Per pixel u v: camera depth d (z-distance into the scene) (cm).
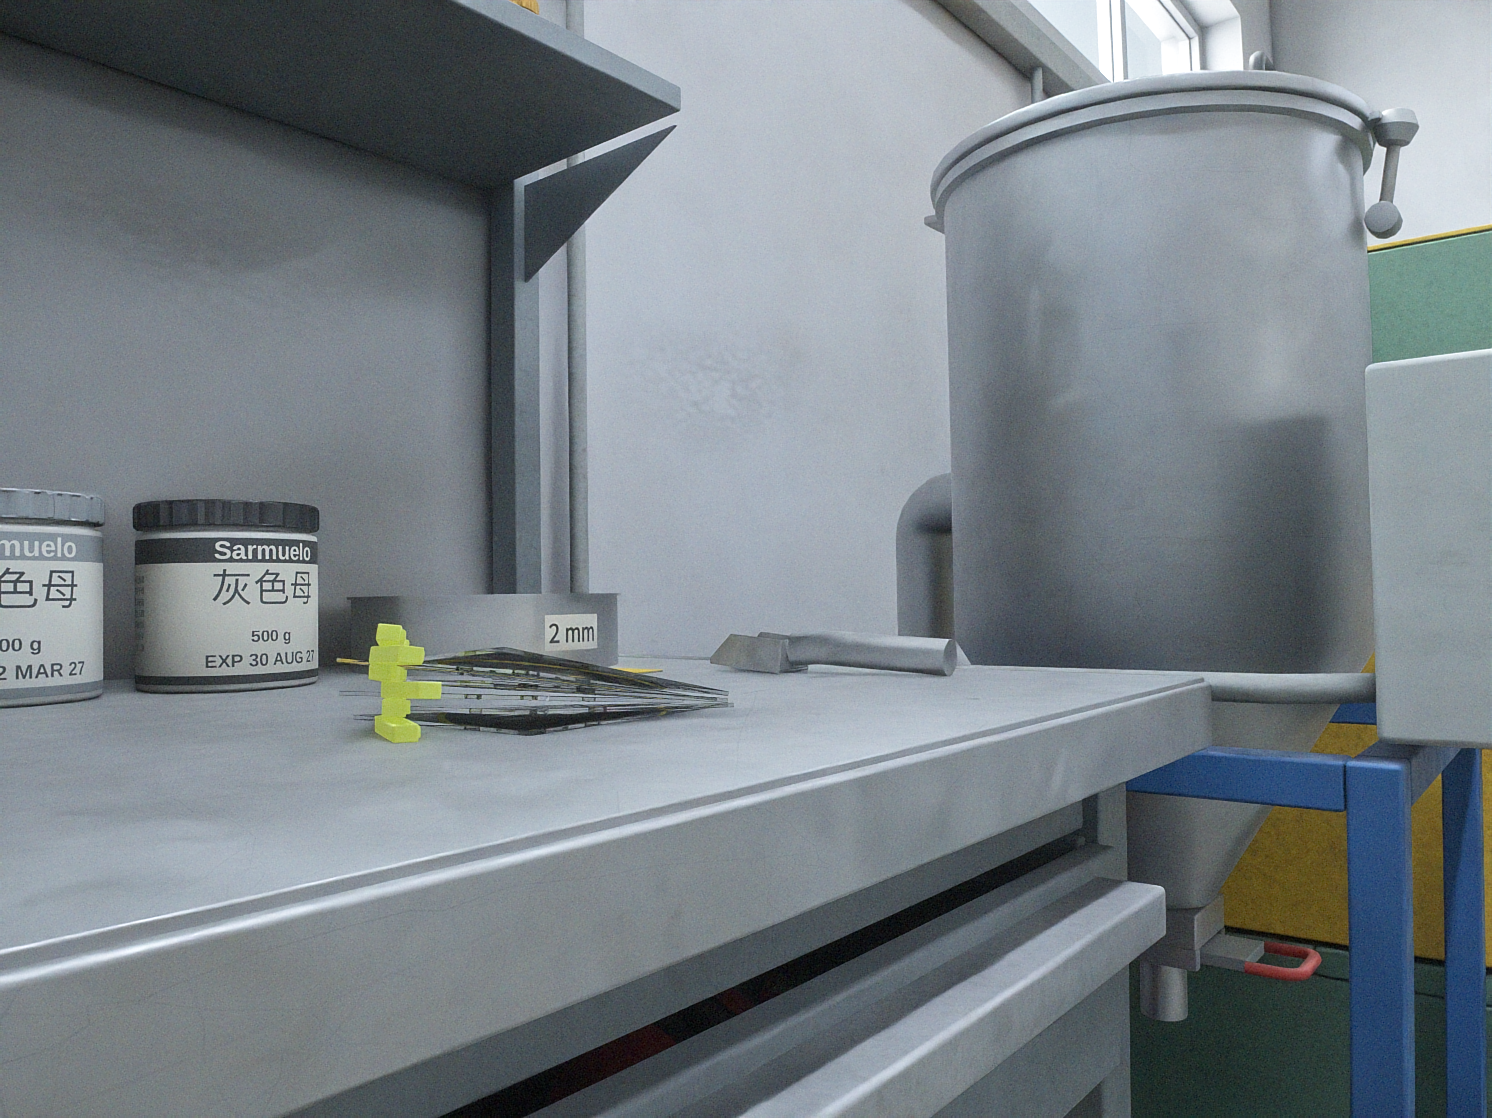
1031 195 80.4
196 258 78.6
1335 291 76.6
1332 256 76.6
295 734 41.5
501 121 83.8
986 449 84.6
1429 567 58.7
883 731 39.9
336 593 86.5
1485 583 57.0
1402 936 58.4
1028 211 80.7
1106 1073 54.0
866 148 150.8
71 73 72.1
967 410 87.4
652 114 83.2
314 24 68.7
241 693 60.6
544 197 95.3
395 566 90.8
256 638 62.0
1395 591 59.8
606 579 109.6
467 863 22.1
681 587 118.2
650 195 116.5
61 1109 15.8
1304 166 75.7
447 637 72.3
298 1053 18.7
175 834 23.7
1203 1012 114.4
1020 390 81.2
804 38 140.0
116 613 73.6
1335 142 77.5
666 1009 33.0
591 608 77.5
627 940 25.0
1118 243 76.3
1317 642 74.4
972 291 86.4
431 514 93.7
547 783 29.8
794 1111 29.7
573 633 75.8
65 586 55.4
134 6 65.7
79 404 72.1
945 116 169.3
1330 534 75.2
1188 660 74.6
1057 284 78.9
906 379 157.0
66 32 68.3
